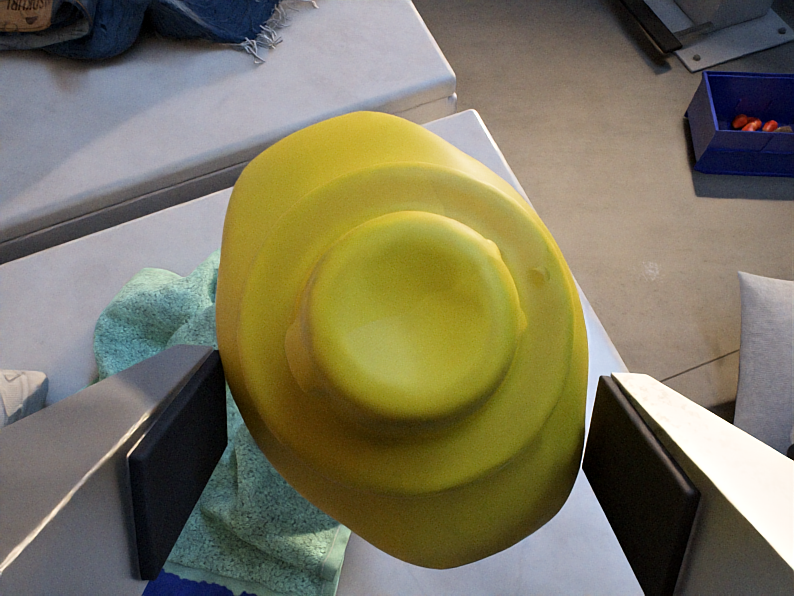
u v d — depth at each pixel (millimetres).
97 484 59
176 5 479
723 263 1487
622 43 1841
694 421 79
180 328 359
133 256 431
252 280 68
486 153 454
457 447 67
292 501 334
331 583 325
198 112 489
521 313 57
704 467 67
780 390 1172
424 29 518
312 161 96
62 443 63
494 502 90
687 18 1859
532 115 1732
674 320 1427
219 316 93
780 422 1177
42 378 363
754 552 56
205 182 492
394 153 93
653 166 1629
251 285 68
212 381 90
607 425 91
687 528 67
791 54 1786
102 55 508
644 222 1552
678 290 1461
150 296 356
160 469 71
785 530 56
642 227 1546
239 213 96
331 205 69
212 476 343
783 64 1770
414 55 504
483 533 94
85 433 66
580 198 1596
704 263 1490
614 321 1435
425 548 94
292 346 56
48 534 51
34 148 483
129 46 508
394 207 69
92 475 58
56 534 52
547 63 1820
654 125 1692
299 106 486
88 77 516
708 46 1801
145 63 519
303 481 88
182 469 79
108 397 75
